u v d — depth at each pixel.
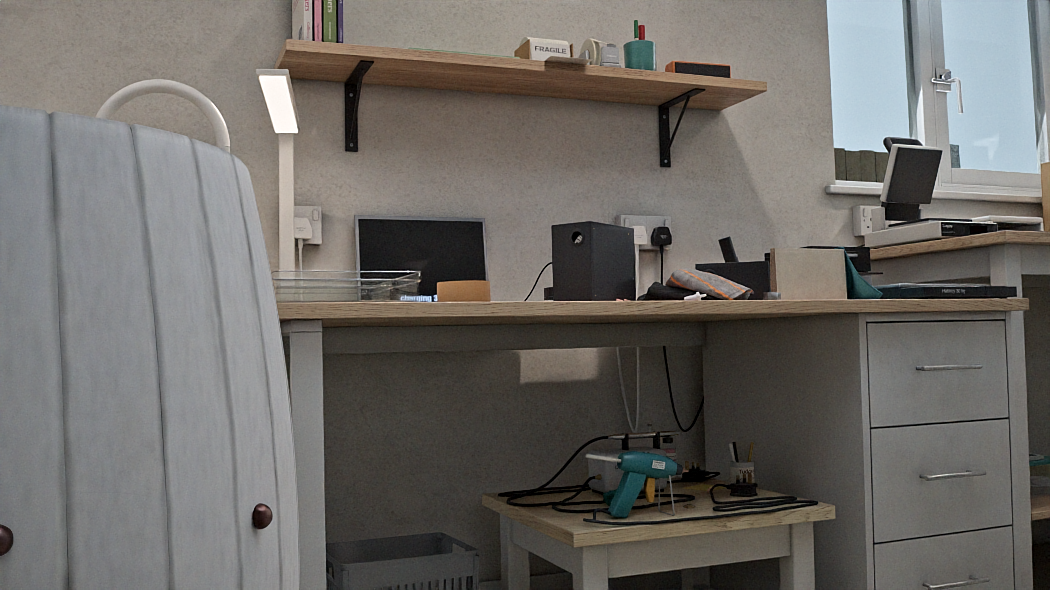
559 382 2.443
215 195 0.946
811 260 1.949
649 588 2.487
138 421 0.809
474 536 2.341
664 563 1.781
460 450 2.341
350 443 2.248
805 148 2.752
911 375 1.972
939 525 1.978
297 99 2.248
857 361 1.935
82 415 0.774
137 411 0.810
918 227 2.450
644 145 2.566
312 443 1.537
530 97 2.458
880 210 2.612
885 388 1.946
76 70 2.080
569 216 2.478
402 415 2.295
